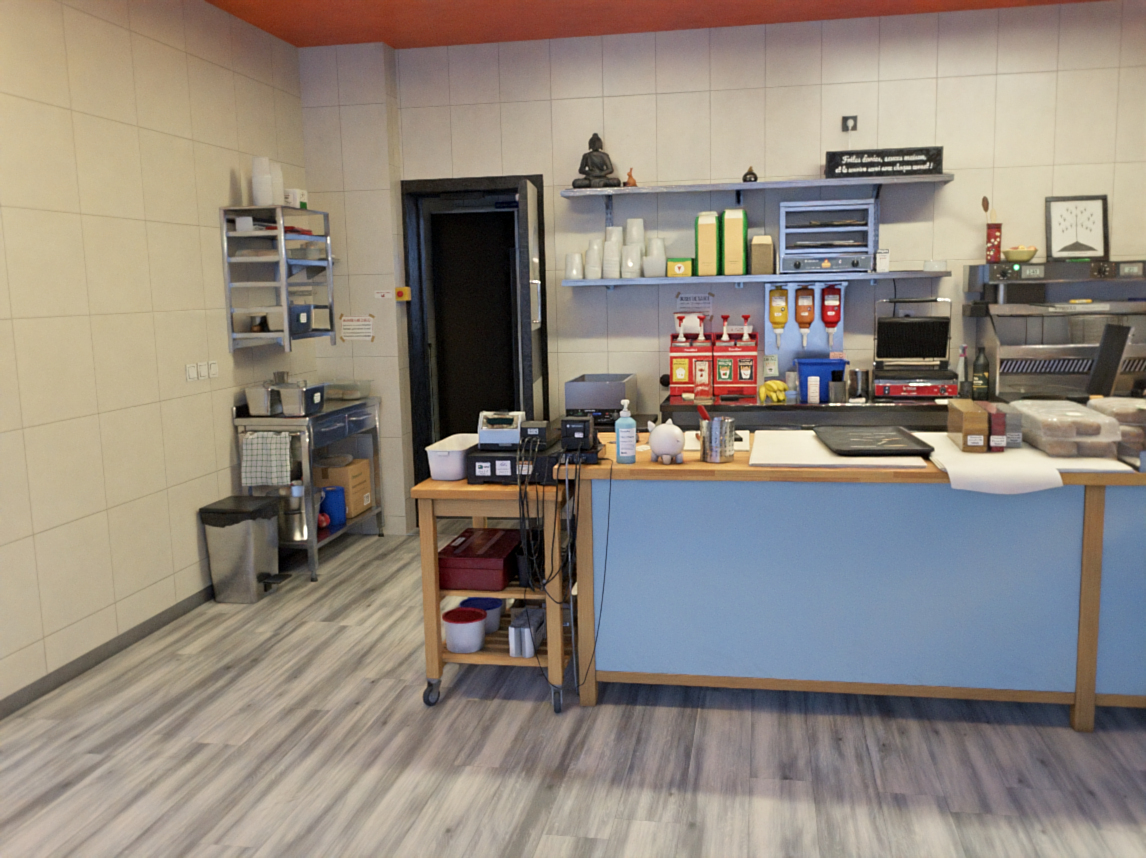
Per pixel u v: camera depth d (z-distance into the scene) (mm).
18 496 3788
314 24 5532
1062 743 3324
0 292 3696
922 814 2904
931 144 5682
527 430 3727
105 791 3150
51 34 3957
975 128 5630
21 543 3804
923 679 3483
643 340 6128
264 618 4791
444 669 4096
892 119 5701
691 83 5868
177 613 4809
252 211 5325
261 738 3500
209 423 5094
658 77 5896
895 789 3050
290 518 5418
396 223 6182
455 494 3588
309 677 4044
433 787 3128
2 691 3711
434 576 3669
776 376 6010
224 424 5236
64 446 4037
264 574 5091
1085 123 5528
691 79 5865
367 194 6102
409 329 6370
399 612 4834
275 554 5199
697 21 5656
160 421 4680
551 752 3344
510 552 3802
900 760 3233
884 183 5736
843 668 3527
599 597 3650
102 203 4265
